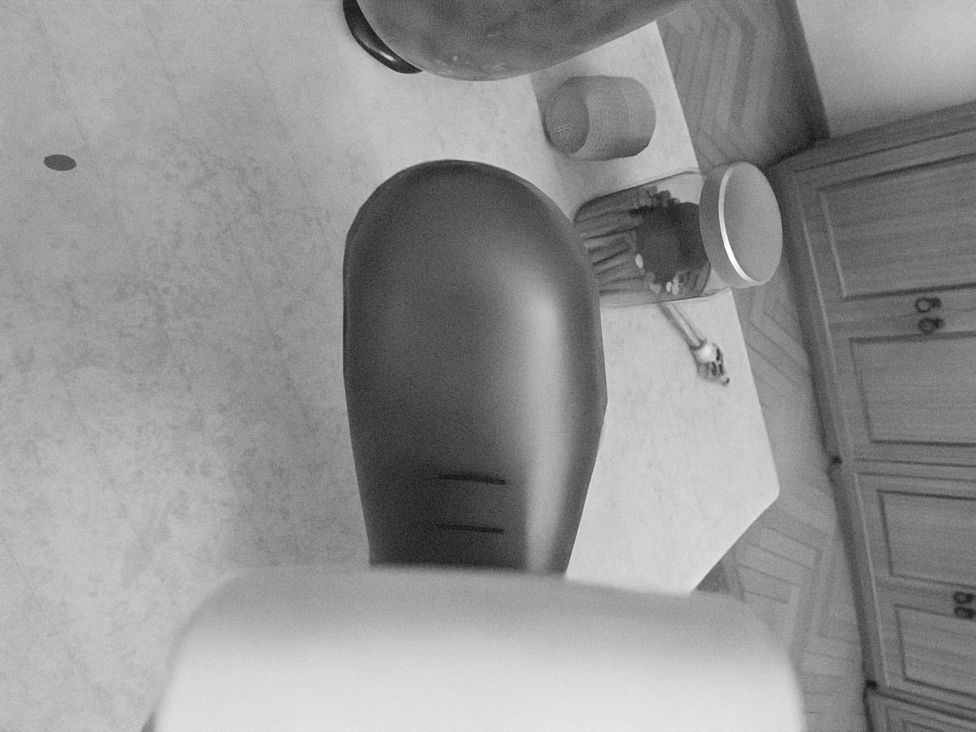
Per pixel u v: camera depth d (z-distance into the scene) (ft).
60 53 0.922
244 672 0.186
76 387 0.933
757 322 5.483
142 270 0.999
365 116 1.262
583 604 0.213
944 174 4.502
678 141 1.936
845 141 5.313
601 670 0.189
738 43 5.526
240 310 1.098
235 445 1.085
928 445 5.364
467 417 0.689
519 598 0.213
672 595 0.229
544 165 1.570
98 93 0.958
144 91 1.003
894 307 5.169
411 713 0.182
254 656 0.189
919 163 4.602
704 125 5.084
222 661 0.188
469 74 1.106
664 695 0.187
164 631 0.996
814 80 6.110
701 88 5.087
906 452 5.559
